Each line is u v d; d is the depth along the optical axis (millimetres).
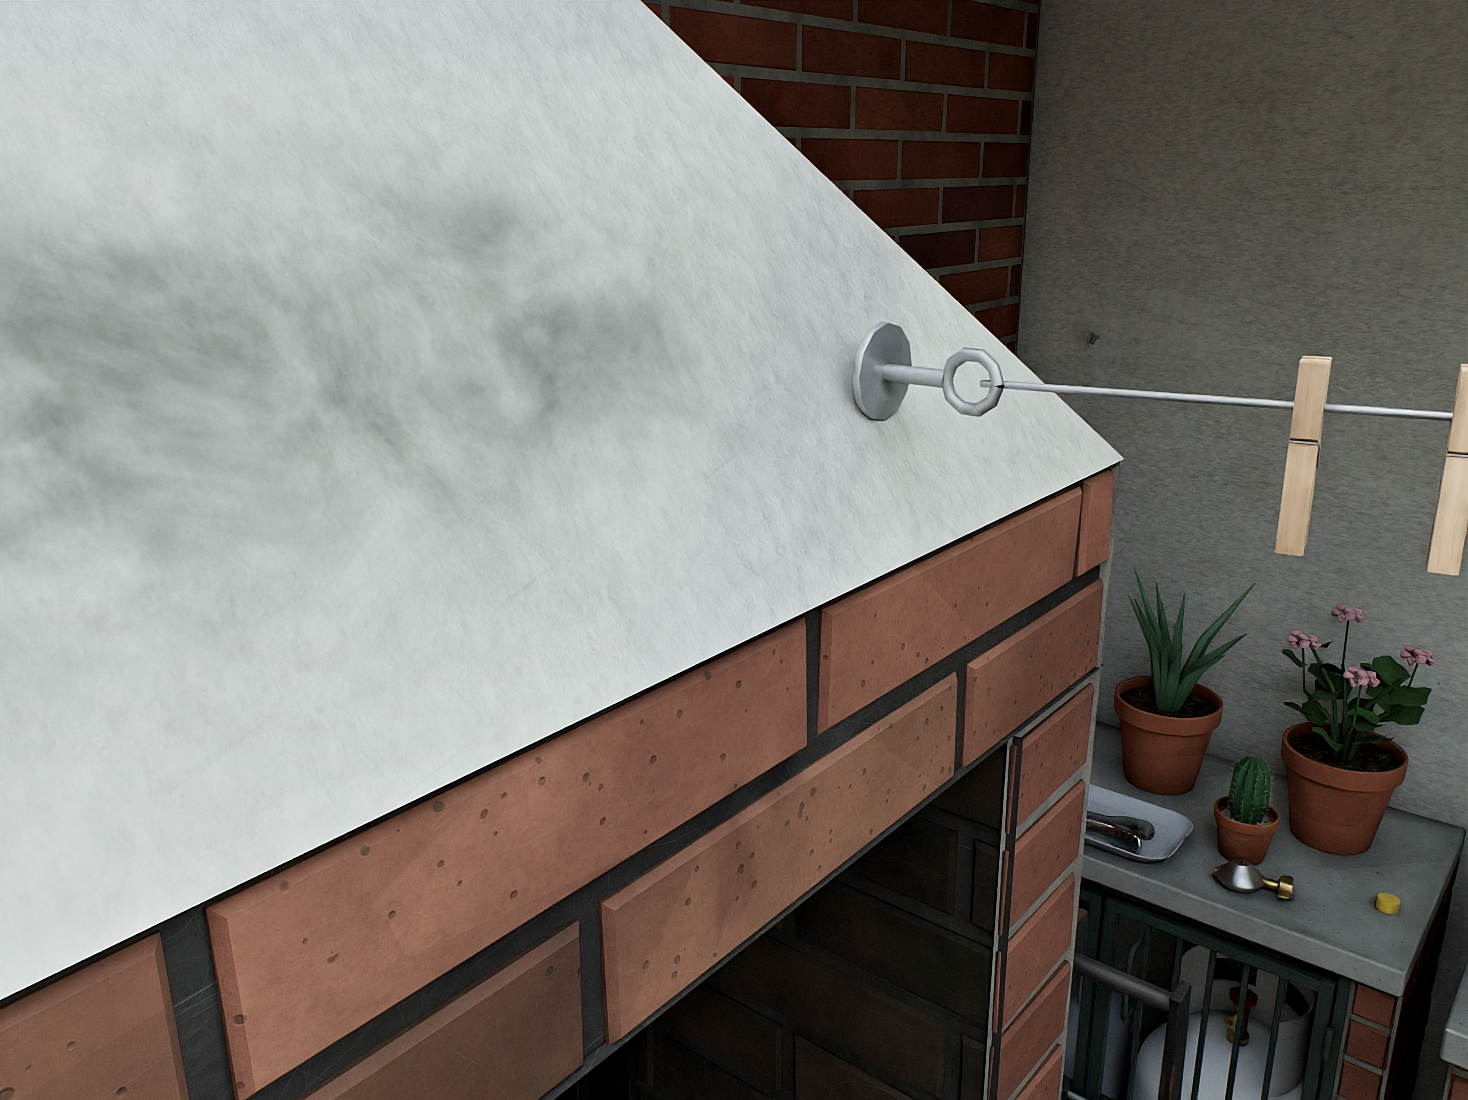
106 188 315
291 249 348
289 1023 301
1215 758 2078
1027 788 664
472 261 394
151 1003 271
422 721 327
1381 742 1824
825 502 480
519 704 350
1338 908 1661
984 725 602
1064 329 2087
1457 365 1726
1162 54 1877
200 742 285
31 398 285
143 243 317
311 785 300
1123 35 1907
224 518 307
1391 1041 1578
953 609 551
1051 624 647
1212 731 1937
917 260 1830
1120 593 2140
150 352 309
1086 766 738
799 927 781
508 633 355
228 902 284
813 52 1535
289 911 295
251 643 301
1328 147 1762
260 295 336
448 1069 349
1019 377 627
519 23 449
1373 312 1778
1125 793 1963
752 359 478
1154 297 1975
